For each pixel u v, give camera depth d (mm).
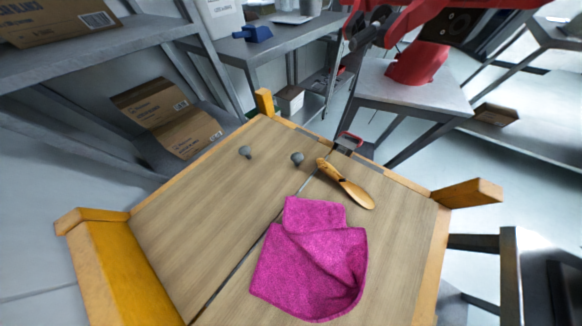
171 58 645
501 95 1767
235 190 288
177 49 678
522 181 1092
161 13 572
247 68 465
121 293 167
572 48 623
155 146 671
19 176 251
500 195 204
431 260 226
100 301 156
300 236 192
